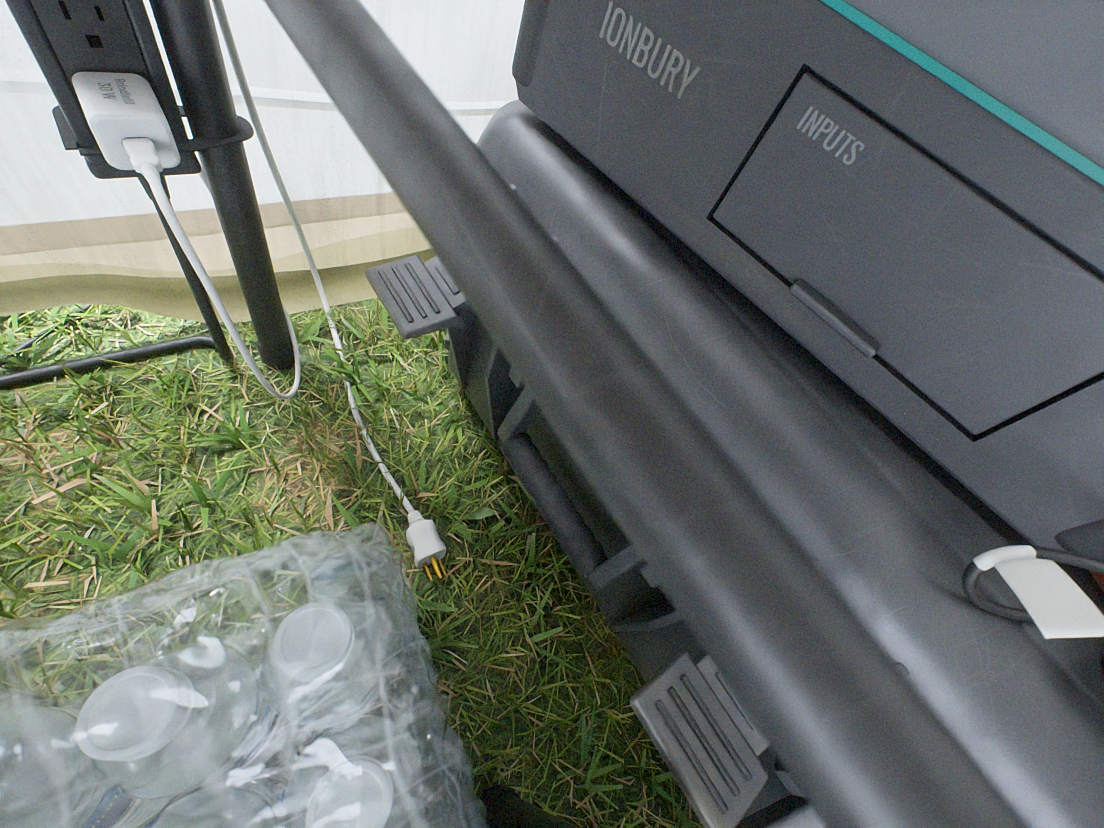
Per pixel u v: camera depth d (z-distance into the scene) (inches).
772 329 10.26
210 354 18.85
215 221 17.26
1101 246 6.34
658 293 10.07
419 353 21.46
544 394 2.81
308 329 20.76
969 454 8.59
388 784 7.48
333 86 3.82
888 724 2.00
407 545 17.26
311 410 17.82
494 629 15.65
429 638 15.08
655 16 8.74
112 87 9.47
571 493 15.01
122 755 6.76
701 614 2.34
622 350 2.73
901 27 6.66
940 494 9.01
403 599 15.50
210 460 16.75
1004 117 6.43
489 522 18.67
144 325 18.66
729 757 7.61
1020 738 7.14
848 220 8.18
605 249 10.61
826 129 7.79
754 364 9.43
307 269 21.04
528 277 2.88
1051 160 6.30
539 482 13.41
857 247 8.28
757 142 8.75
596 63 9.94
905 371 8.68
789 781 9.39
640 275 10.26
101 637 13.38
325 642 8.23
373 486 18.03
